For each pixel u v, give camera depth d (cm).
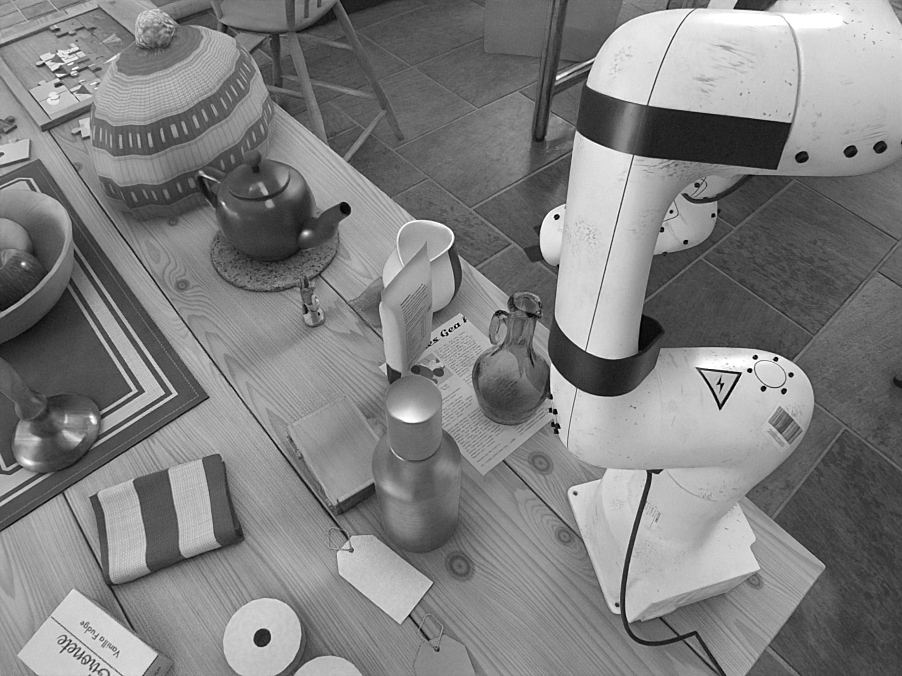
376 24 278.8
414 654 52.9
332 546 58.6
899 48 26.8
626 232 29.8
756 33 26.5
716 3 35.2
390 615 54.7
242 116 86.6
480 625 54.5
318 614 54.7
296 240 76.4
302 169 93.1
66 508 59.7
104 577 54.2
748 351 39.5
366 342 73.5
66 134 98.1
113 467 62.7
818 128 27.4
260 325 74.7
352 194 89.8
